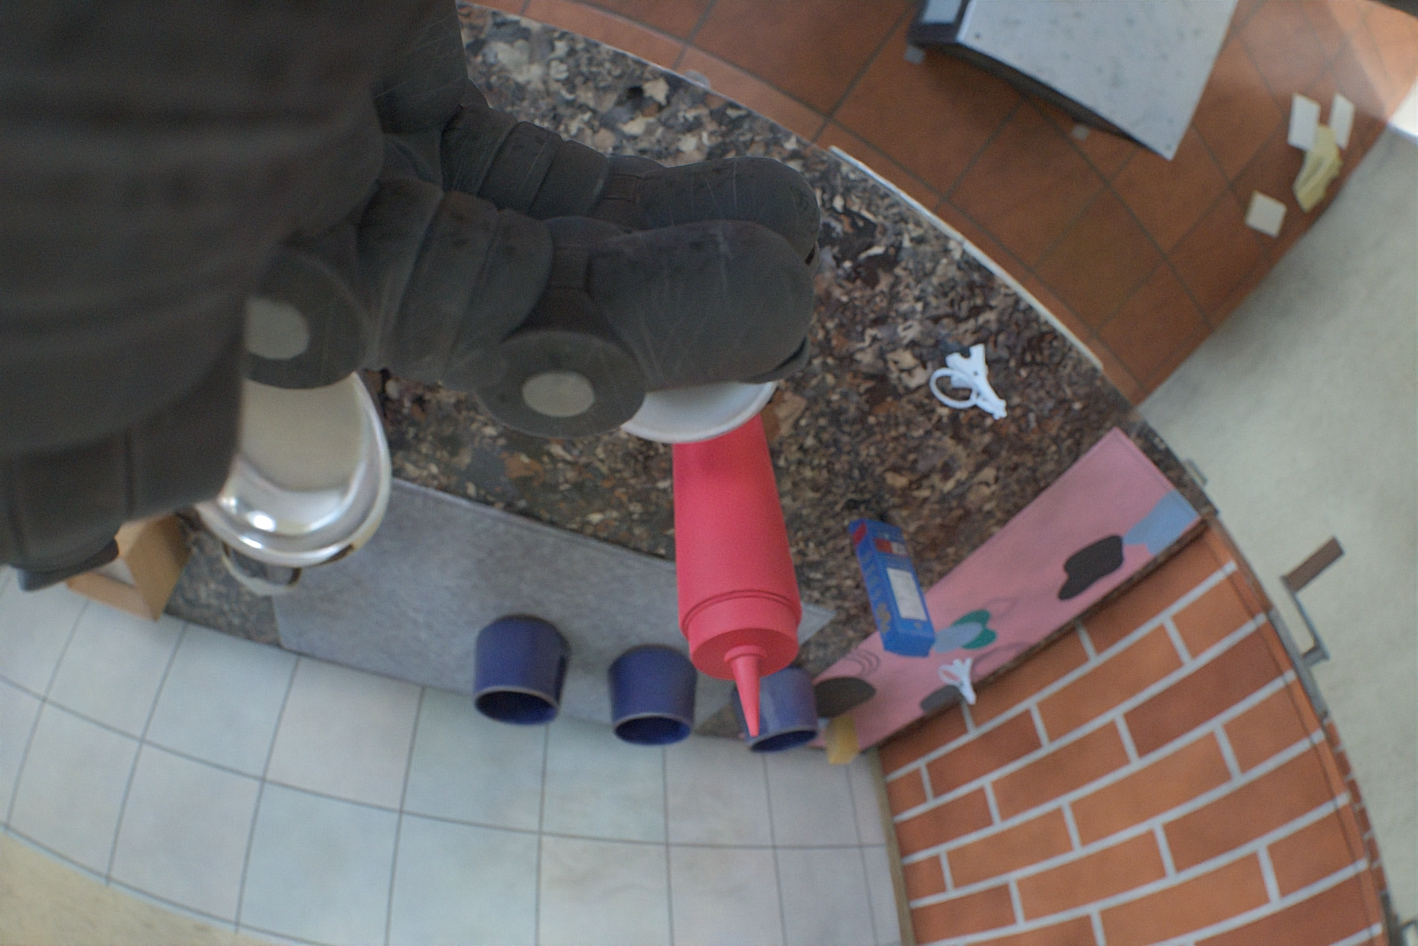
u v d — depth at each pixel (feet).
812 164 0.719
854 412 1.120
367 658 1.701
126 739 1.135
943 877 2.232
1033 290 3.722
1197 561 1.588
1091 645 1.931
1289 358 3.118
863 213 0.786
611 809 1.982
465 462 1.133
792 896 2.104
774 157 0.709
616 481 1.222
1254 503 3.423
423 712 1.829
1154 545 1.560
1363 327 2.383
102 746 1.062
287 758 1.466
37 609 1.058
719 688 2.010
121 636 1.274
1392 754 1.952
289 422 0.953
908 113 2.698
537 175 0.190
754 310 0.169
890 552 1.303
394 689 1.816
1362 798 1.928
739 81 2.543
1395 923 1.195
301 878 1.283
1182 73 1.540
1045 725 2.027
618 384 0.189
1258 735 1.246
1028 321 0.947
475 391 0.183
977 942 1.948
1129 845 1.545
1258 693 1.283
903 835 2.524
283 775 1.428
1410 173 1.436
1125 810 1.607
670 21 2.205
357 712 1.693
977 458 1.238
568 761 2.013
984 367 1.029
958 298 0.913
